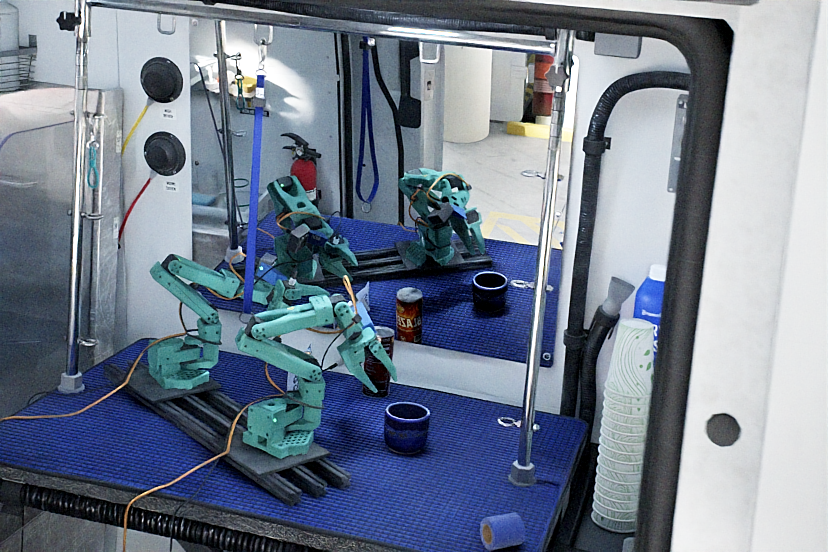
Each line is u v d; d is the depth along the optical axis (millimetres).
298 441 1816
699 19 490
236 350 2348
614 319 2038
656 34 516
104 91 2201
